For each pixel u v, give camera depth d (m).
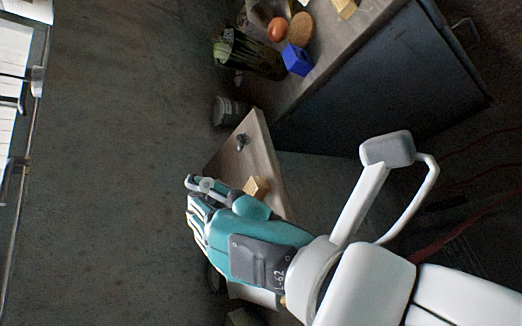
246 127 0.387
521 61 0.834
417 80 0.576
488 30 0.907
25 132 0.496
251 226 0.126
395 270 0.088
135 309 0.351
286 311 0.295
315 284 0.100
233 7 0.737
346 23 0.403
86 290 0.329
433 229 0.586
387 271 0.088
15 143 0.478
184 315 0.384
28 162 0.462
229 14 0.757
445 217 0.764
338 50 0.414
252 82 0.632
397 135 0.091
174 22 0.733
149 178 0.456
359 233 0.790
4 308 0.370
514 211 0.513
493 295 0.065
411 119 0.795
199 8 0.860
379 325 0.083
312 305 0.100
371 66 0.478
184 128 0.563
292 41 0.497
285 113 0.535
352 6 0.383
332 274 0.102
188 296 0.400
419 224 0.618
